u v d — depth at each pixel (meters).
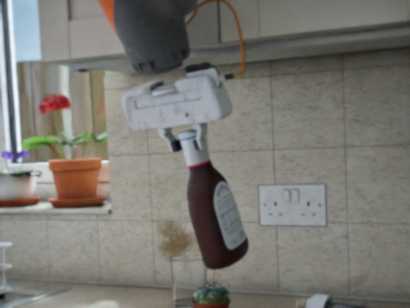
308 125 1.457
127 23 1.099
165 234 1.631
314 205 1.466
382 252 1.414
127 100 1.213
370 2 1.078
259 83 1.496
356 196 1.427
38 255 1.804
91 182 1.785
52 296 1.607
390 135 1.386
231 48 1.240
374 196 1.411
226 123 1.539
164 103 1.181
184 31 1.136
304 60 1.448
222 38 1.191
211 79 1.117
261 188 1.515
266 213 1.515
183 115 1.165
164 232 1.633
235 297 1.513
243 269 1.553
